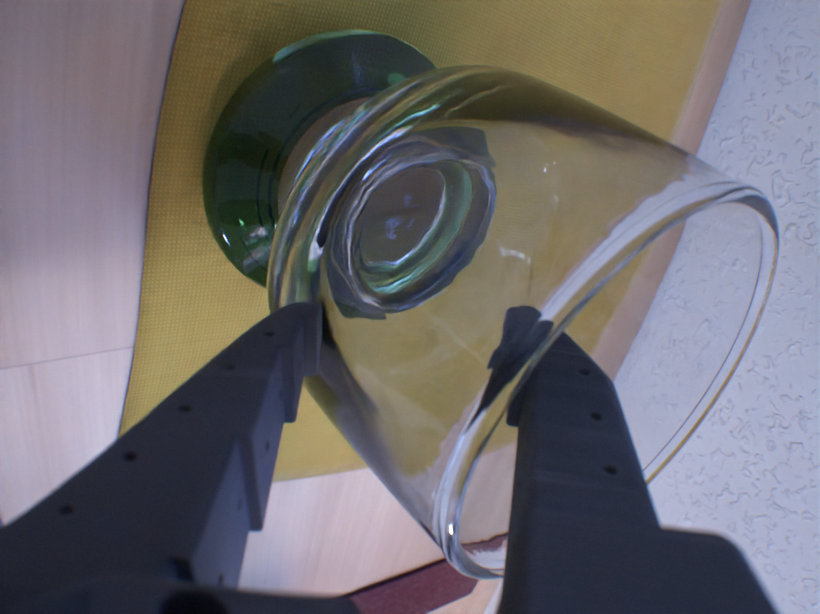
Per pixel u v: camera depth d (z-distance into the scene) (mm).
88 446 180
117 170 144
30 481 173
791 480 281
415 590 366
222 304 182
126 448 66
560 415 78
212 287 177
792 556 282
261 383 79
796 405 277
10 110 121
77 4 118
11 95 120
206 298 178
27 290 145
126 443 67
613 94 233
